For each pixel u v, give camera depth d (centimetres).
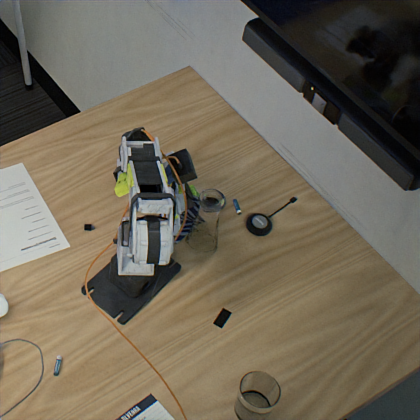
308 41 208.5
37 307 214.9
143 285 218.8
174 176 212.0
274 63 223.9
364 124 207.1
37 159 244.5
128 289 215.5
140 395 201.4
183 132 253.0
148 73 293.0
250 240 230.0
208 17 254.5
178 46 272.6
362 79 198.2
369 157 207.2
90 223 231.4
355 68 198.8
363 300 219.7
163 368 205.9
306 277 223.4
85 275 221.2
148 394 201.6
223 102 261.2
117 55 305.8
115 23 299.2
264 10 217.7
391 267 226.3
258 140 252.2
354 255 228.3
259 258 226.5
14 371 203.9
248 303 217.9
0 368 204.3
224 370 206.2
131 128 253.2
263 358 208.5
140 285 213.8
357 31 194.2
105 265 223.4
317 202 238.8
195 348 209.5
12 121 354.1
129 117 255.8
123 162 204.8
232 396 202.1
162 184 192.3
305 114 234.2
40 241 227.1
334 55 202.9
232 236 230.6
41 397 200.1
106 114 256.2
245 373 205.9
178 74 267.8
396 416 247.4
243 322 214.5
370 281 223.4
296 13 208.5
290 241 230.3
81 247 226.5
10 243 226.4
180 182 208.7
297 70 218.4
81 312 214.5
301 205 238.0
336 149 228.9
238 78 253.0
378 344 212.0
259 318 215.4
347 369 207.5
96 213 233.6
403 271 224.0
